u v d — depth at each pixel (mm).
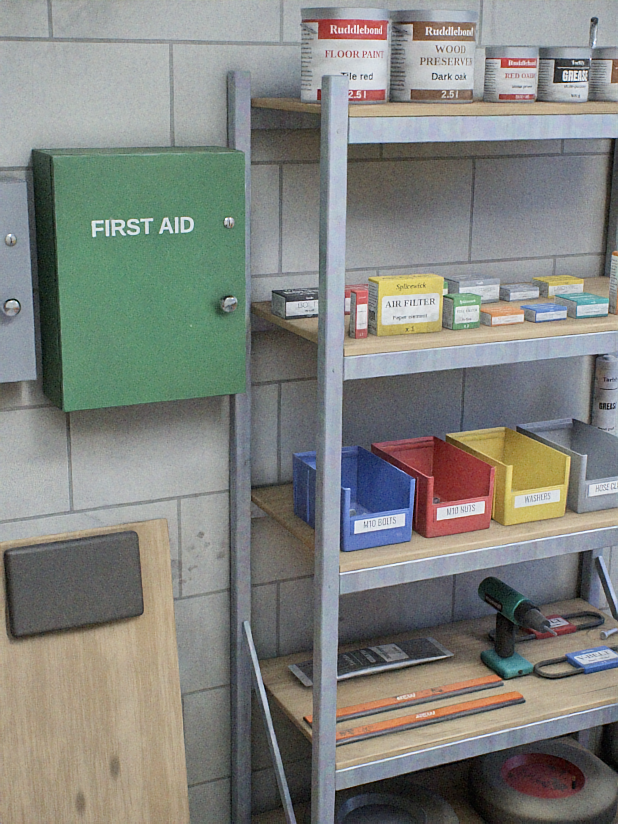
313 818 2433
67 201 2222
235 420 2592
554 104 2283
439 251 2741
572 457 2551
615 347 2427
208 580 2705
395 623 2942
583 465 2529
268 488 2689
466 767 3100
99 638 2500
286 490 2678
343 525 2332
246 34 2439
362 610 2894
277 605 2794
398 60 2279
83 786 2510
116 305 2307
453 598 2995
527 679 2730
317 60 2190
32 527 2508
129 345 2337
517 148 2758
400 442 2610
